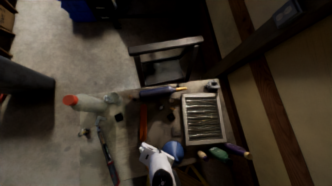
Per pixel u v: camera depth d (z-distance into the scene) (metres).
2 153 1.235
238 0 1.031
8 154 1.239
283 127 0.808
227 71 1.188
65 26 1.652
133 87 1.566
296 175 0.772
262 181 1.045
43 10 1.669
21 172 1.217
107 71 1.574
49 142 1.307
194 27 1.923
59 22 1.656
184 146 0.711
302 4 0.536
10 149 1.251
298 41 0.673
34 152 1.270
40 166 1.248
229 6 1.145
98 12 1.764
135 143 0.682
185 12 1.973
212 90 0.798
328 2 0.471
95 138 0.663
